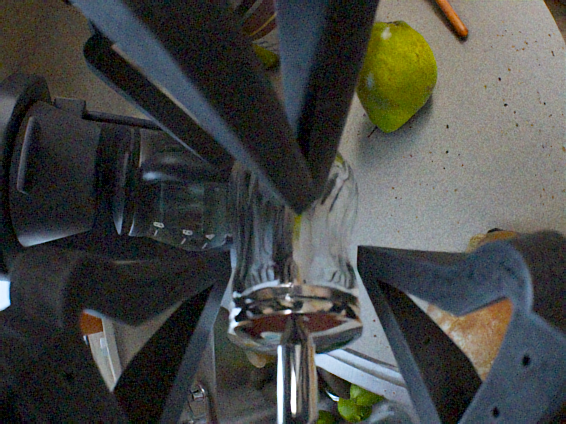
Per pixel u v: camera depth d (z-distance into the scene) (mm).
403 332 61
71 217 160
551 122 101
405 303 70
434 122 175
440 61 166
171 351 58
